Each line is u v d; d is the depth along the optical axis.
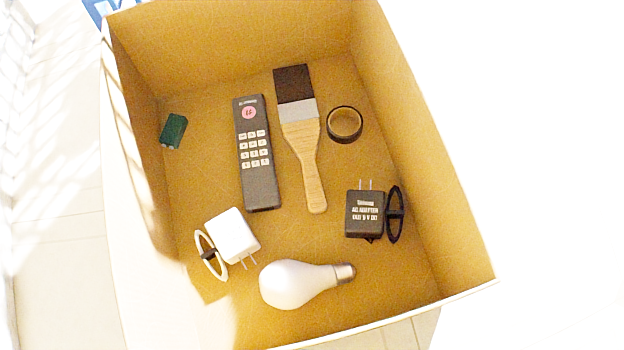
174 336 0.383
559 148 0.566
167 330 0.372
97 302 0.474
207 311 0.468
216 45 0.554
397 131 0.501
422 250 0.501
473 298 0.474
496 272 0.304
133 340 0.291
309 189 0.532
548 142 0.572
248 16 0.526
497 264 0.493
